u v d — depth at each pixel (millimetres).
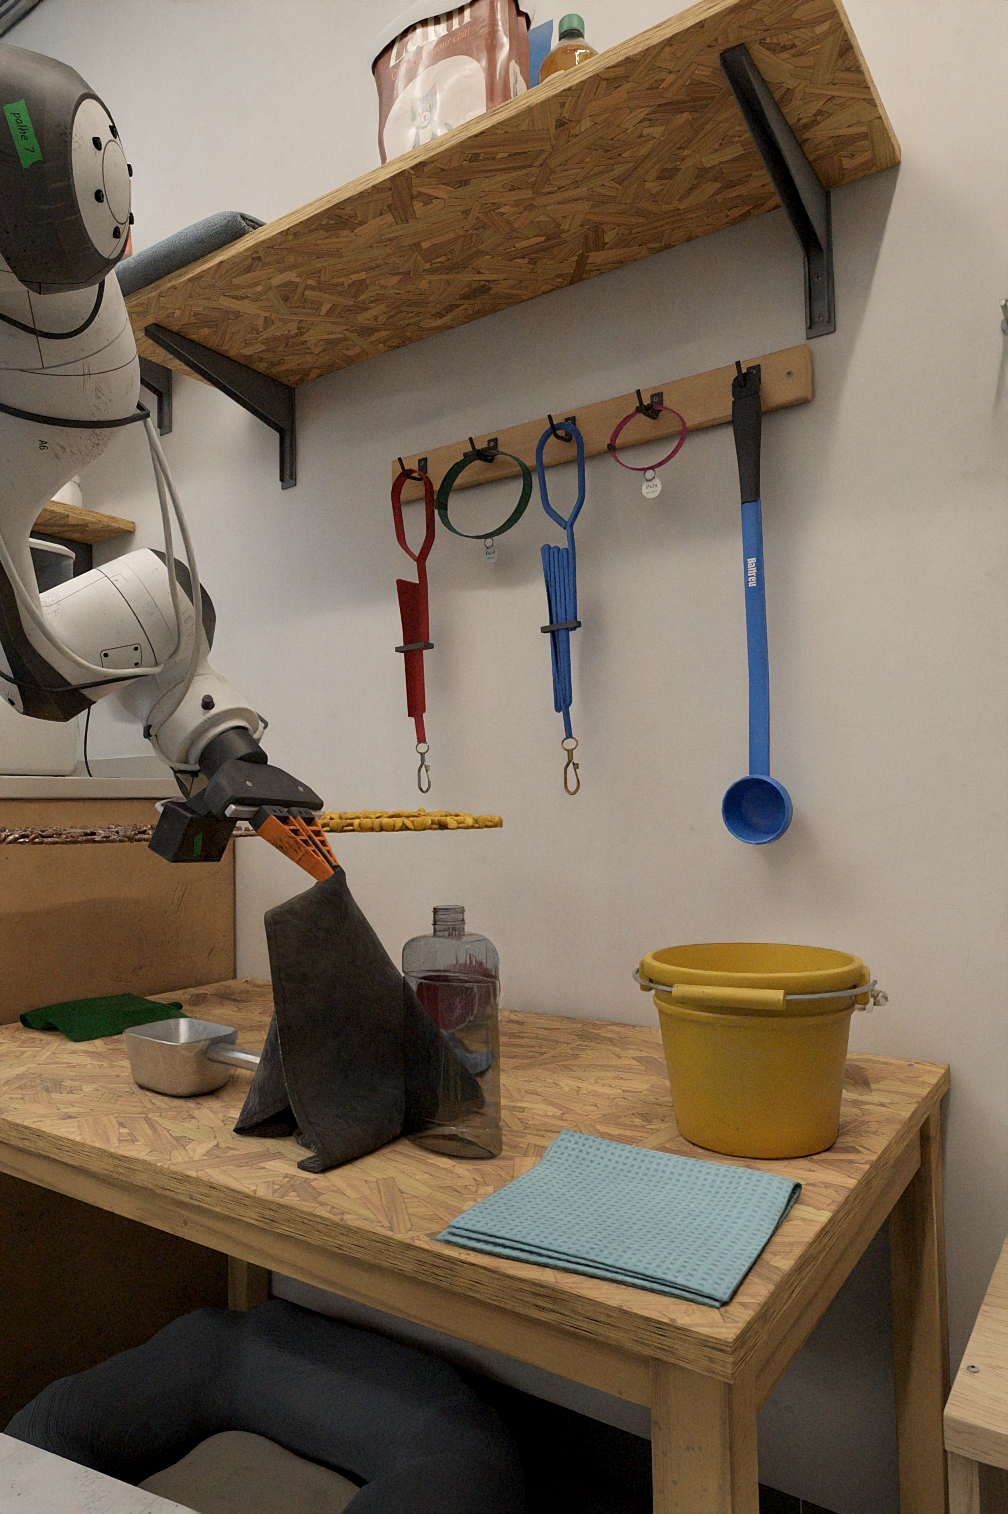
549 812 1255
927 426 1008
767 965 857
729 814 1068
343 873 807
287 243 1152
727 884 1117
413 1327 1358
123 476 1794
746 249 1124
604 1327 521
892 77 1037
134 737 1754
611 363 1221
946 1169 979
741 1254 560
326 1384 1183
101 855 1390
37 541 1364
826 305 1059
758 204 1093
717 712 1129
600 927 1208
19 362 589
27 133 430
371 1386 1154
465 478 1320
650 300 1192
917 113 1022
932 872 994
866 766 1033
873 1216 790
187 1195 716
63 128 439
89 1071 1006
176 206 1726
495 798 1303
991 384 975
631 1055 1030
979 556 977
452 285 1251
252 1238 712
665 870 1161
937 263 1007
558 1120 821
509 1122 818
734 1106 724
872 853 1028
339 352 1428
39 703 764
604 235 1147
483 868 1311
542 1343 571
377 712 1426
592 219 1116
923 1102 866
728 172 1037
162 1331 1283
